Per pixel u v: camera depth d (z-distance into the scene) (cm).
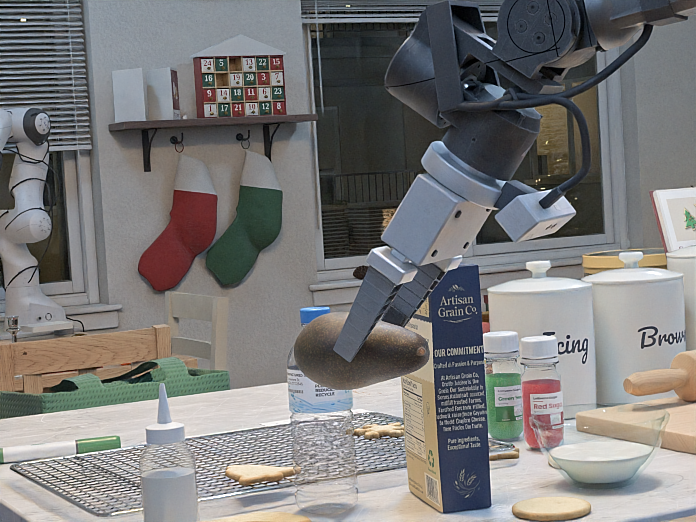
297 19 546.2
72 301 521.0
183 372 222.5
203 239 522.5
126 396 216.6
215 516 131.5
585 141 105.8
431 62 110.1
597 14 104.3
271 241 534.9
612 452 134.1
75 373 373.9
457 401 126.8
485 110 107.2
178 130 526.5
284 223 545.9
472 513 126.5
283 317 546.7
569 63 108.9
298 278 549.0
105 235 515.4
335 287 553.3
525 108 106.7
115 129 508.2
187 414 189.9
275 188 532.3
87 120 521.9
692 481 133.9
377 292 111.1
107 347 339.1
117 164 516.7
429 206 109.0
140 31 519.3
